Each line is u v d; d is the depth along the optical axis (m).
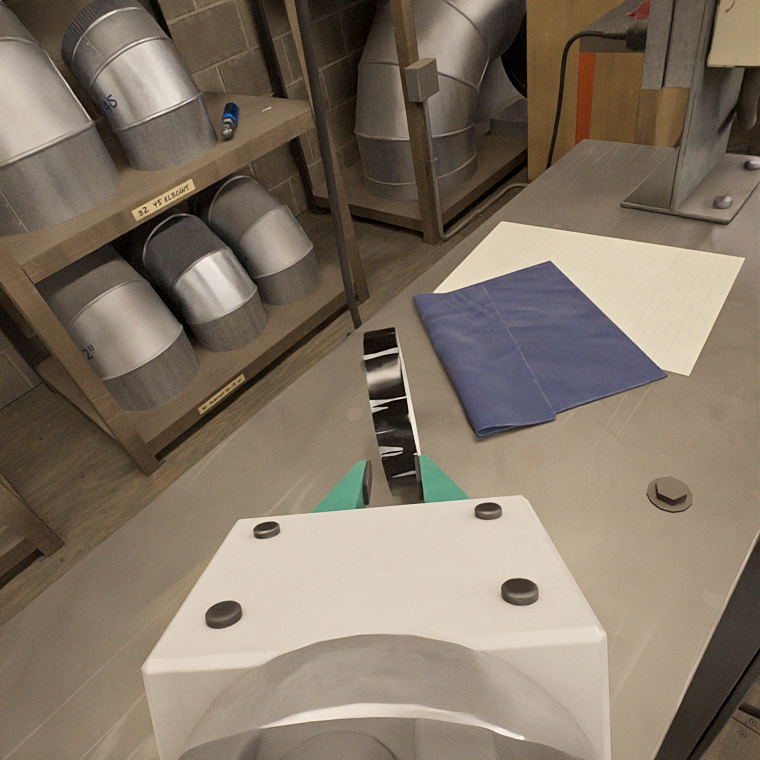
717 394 0.402
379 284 2.185
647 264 0.525
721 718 0.677
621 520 0.347
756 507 0.336
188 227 1.796
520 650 0.083
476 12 2.150
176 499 0.430
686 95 2.372
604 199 0.625
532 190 0.672
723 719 0.675
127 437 1.578
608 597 0.315
